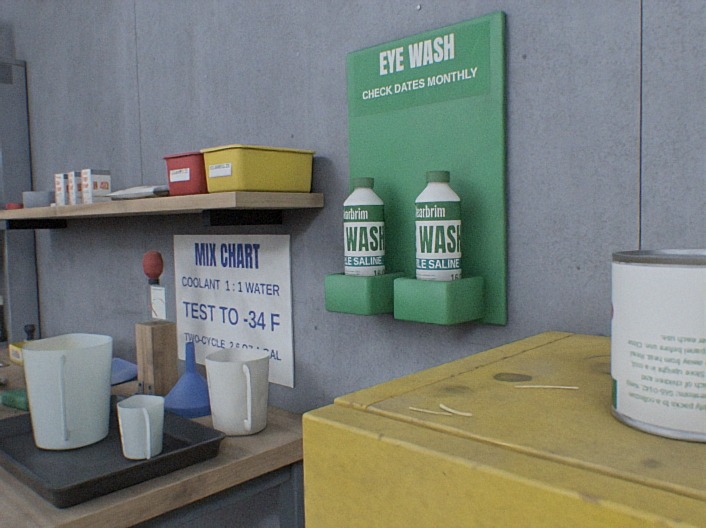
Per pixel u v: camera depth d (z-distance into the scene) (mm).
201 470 948
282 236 1217
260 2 1228
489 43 874
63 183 1580
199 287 1430
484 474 395
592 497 350
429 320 857
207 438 1032
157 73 1509
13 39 2138
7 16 2163
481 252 904
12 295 2060
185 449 942
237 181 1008
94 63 1733
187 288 1465
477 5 897
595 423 463
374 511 464
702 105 707
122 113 1641
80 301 1894
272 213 1198
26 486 904
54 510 826
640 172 760
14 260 2061
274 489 1293
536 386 563
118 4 1619
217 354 1167
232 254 1334
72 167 1874
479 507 399
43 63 1975
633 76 756
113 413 1240
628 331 450
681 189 728
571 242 823
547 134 836
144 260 1364
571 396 533
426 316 860
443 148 938
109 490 867
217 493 1006
